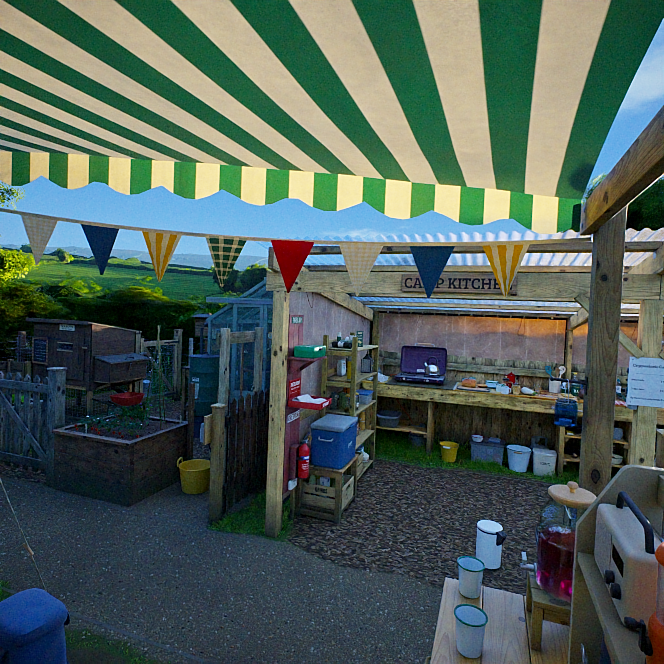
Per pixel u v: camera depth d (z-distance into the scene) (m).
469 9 0.566
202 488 4.108
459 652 1.157
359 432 4.823
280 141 1.117
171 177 1.440
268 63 0.726
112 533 3.327
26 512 3.602
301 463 3.478
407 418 6.015
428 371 5.480
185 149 1.274
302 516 3.729
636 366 2.537
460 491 4.405
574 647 1.047
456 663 1.119
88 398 6.351
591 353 1.371
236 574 2.876
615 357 1.348
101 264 1.630
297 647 2.272
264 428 4.227
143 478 3.919
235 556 3.085
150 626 2.378
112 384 6.691
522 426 5.523
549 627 1.265
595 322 1.365
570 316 5.190
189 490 4.070
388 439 5.765
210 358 5.828
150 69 0.782
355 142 1.072
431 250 1.502
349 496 3.898
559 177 1.188
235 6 0.592
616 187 1.033
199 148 1.251
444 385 5.422
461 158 1.096
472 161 1.111
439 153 1.077
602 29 0.594
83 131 1.186
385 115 0.893
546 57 0.658
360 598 2.684
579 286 2.631
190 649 2.224
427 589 2.799
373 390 4.940
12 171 1.540
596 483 1.371
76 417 6.458
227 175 1.418
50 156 1.508
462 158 1.096
